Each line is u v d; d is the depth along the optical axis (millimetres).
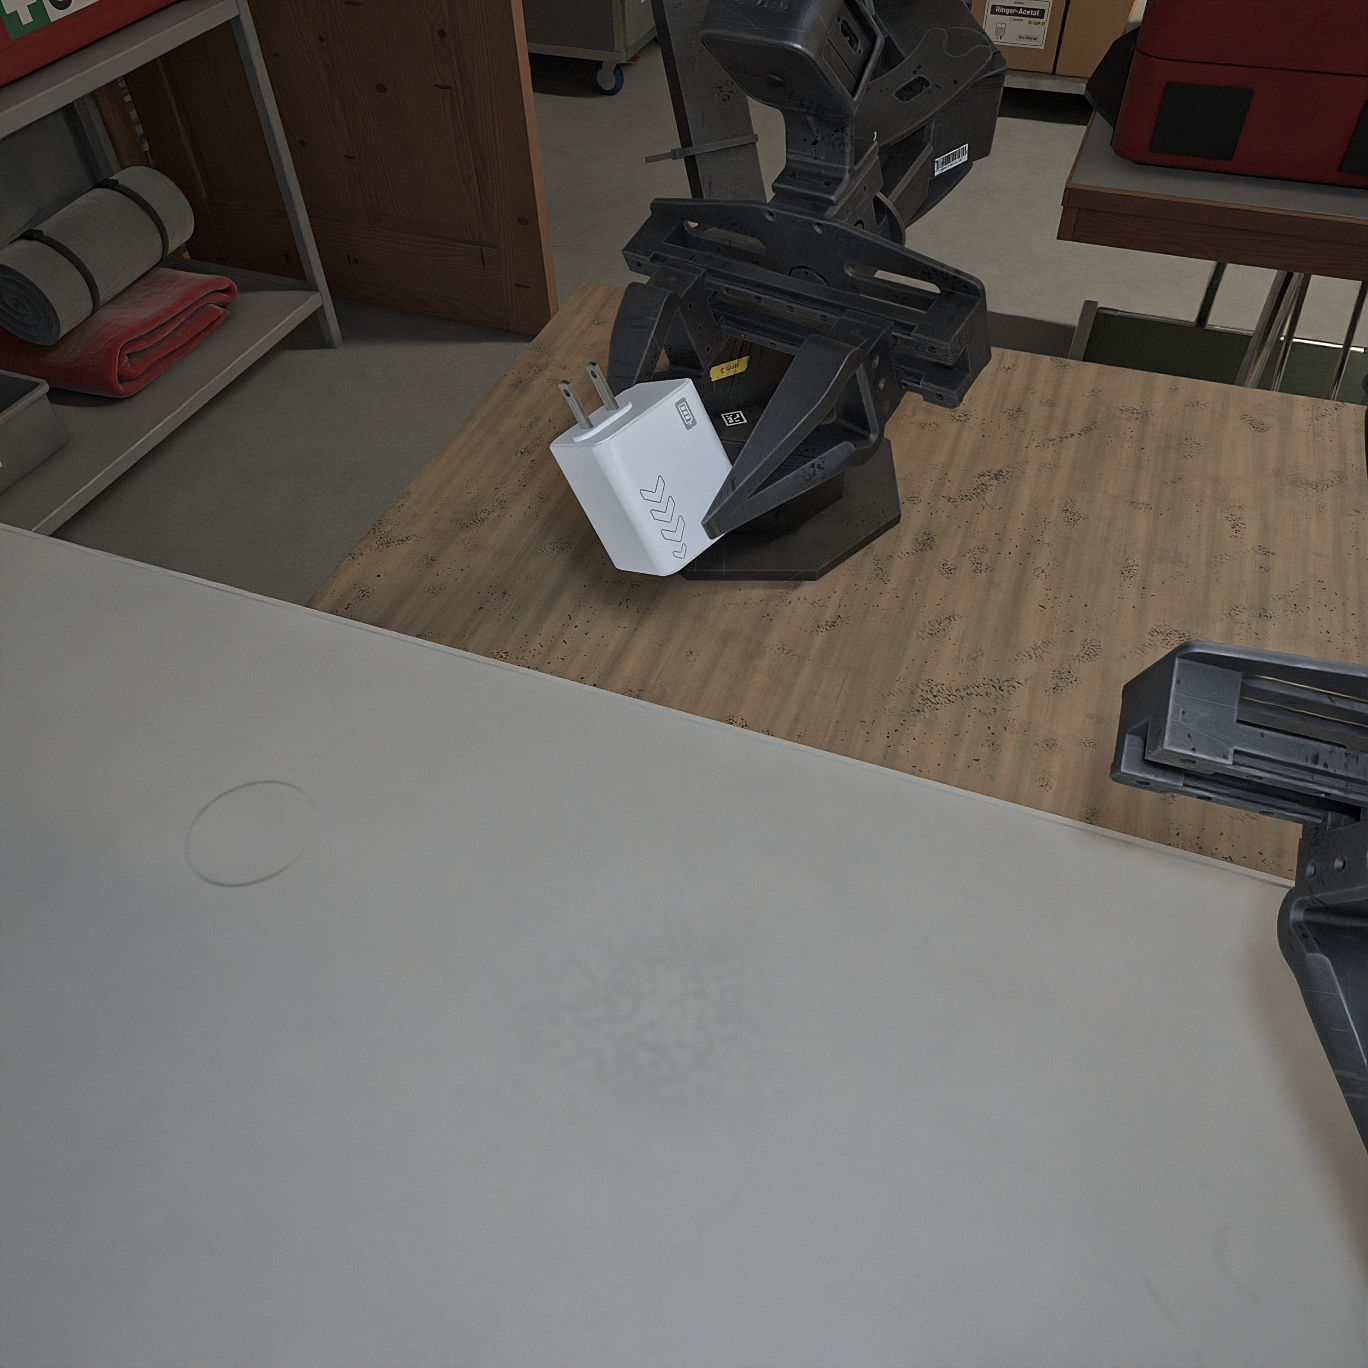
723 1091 454
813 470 410
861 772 562
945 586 730
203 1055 471
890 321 394
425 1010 482
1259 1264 406
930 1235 415
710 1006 479
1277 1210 418
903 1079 455
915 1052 463
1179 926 499
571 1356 392
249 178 2525
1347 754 248
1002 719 652
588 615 721
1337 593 714
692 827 542
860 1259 410
